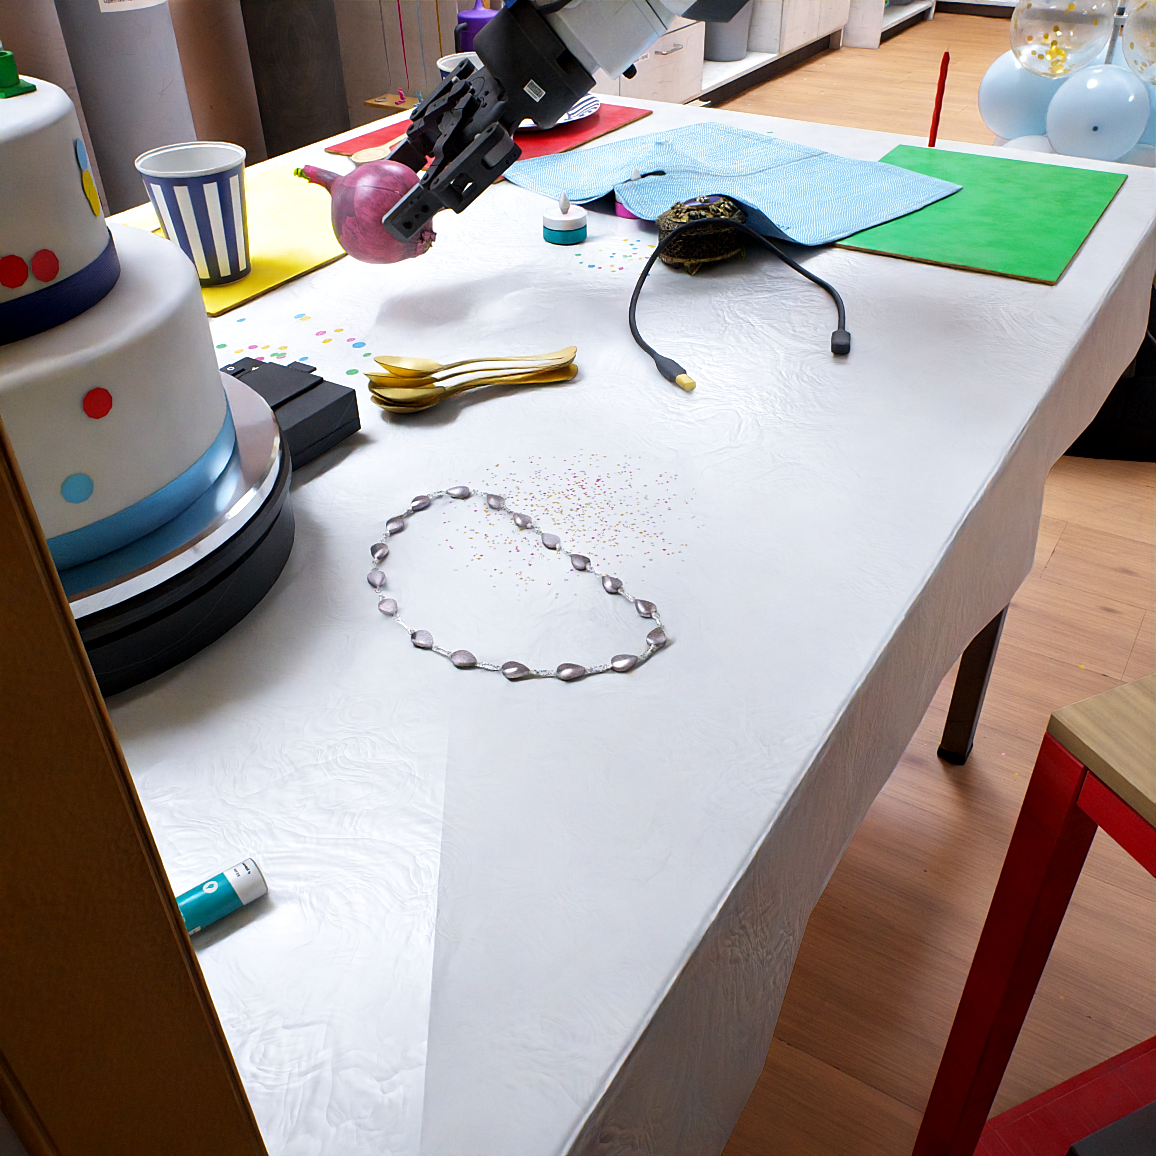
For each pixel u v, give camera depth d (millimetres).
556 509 610
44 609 81
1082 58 2390
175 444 486
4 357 431
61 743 86
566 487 628
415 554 579
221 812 439
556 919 397
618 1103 360
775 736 467
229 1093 120
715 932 403
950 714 1452
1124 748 613
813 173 1075
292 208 1011
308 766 458
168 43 2461
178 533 485
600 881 410
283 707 487
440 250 932
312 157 1155
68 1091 99
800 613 534
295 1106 343
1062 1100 960
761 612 535
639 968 380
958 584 628
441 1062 354
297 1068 353
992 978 759
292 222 981
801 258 904
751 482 630
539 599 546
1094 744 616
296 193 1046
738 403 706
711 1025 412
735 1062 433
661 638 515
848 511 605
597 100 1242
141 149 2512
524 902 403
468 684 497
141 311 465
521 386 729
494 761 459
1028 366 742
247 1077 351
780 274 878
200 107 2944
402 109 3102
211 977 380
